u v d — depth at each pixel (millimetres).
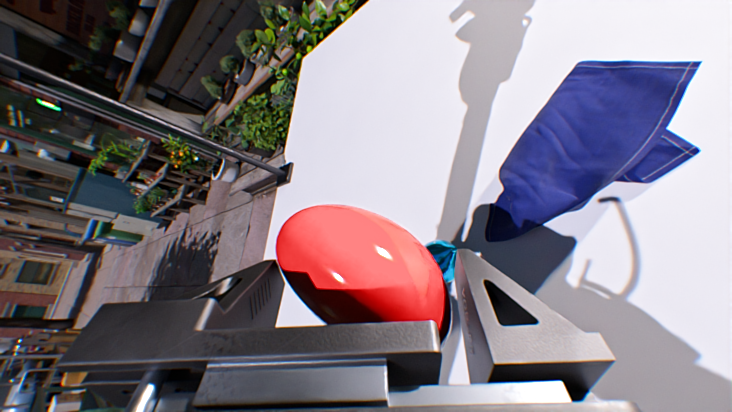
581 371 88
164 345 72
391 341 68
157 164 4133
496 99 457
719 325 247
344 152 699
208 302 80
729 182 267
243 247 2691
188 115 3939
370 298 105
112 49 2134
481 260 116
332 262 109
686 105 302
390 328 70
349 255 109
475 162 451
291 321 650
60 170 4439
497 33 493
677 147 297
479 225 417
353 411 58
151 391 69
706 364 246
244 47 1723
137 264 5805
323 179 728
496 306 111
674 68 316
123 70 2055
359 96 725
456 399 65
